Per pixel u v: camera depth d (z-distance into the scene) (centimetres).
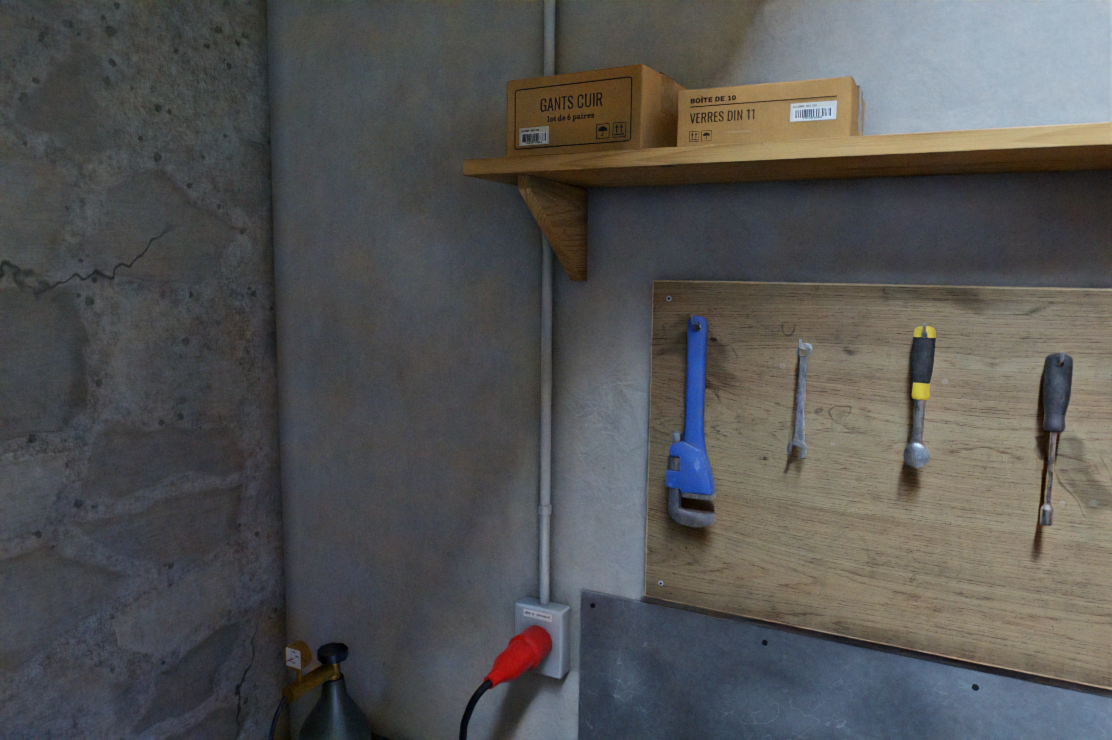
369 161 158.5
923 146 92.4
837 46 117.5
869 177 117.0
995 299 109.9
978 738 118.3
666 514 135.4
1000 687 116.2
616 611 143.6
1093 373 105.5
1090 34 103.5
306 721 156.3
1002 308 109.6
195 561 159.5
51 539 133.2
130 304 143.4
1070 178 106.2
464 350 152.9
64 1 129.1
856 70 116.7
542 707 153.5
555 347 144.0
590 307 140.1
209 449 160.9
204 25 153.2
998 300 109.7
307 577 178.3
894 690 123.1
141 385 146.4
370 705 173.8
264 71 167.0
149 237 145.9
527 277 145.1
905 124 114.5
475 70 145.5
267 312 172.2
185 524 156.9
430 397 157.7
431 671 165.0
